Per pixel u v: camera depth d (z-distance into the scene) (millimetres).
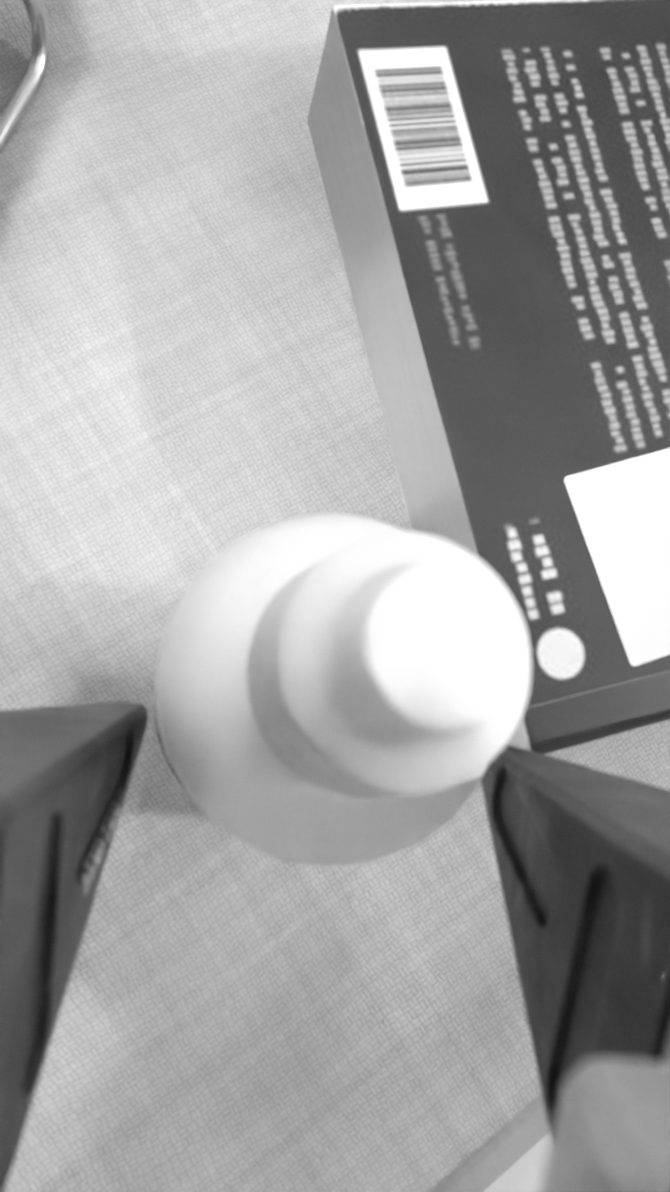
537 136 155
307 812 83
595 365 149
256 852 150
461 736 62
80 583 152
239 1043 145
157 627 153
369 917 153
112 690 150
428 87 151
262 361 166
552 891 85
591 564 142
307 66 178
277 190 172
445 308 145
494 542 139
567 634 139
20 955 62
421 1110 149
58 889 72
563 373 148
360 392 169
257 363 165
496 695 59
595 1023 71
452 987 154
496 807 107
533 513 142
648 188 158
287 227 171
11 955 59
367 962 151
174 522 157
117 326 161
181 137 170
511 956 157
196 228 167
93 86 168
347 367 169
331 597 66
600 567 143
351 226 163
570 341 149
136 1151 139
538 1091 154
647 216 157
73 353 158
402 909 154
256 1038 145
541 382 147
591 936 74
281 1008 147
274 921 149
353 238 163
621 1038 64
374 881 154
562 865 80
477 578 60
